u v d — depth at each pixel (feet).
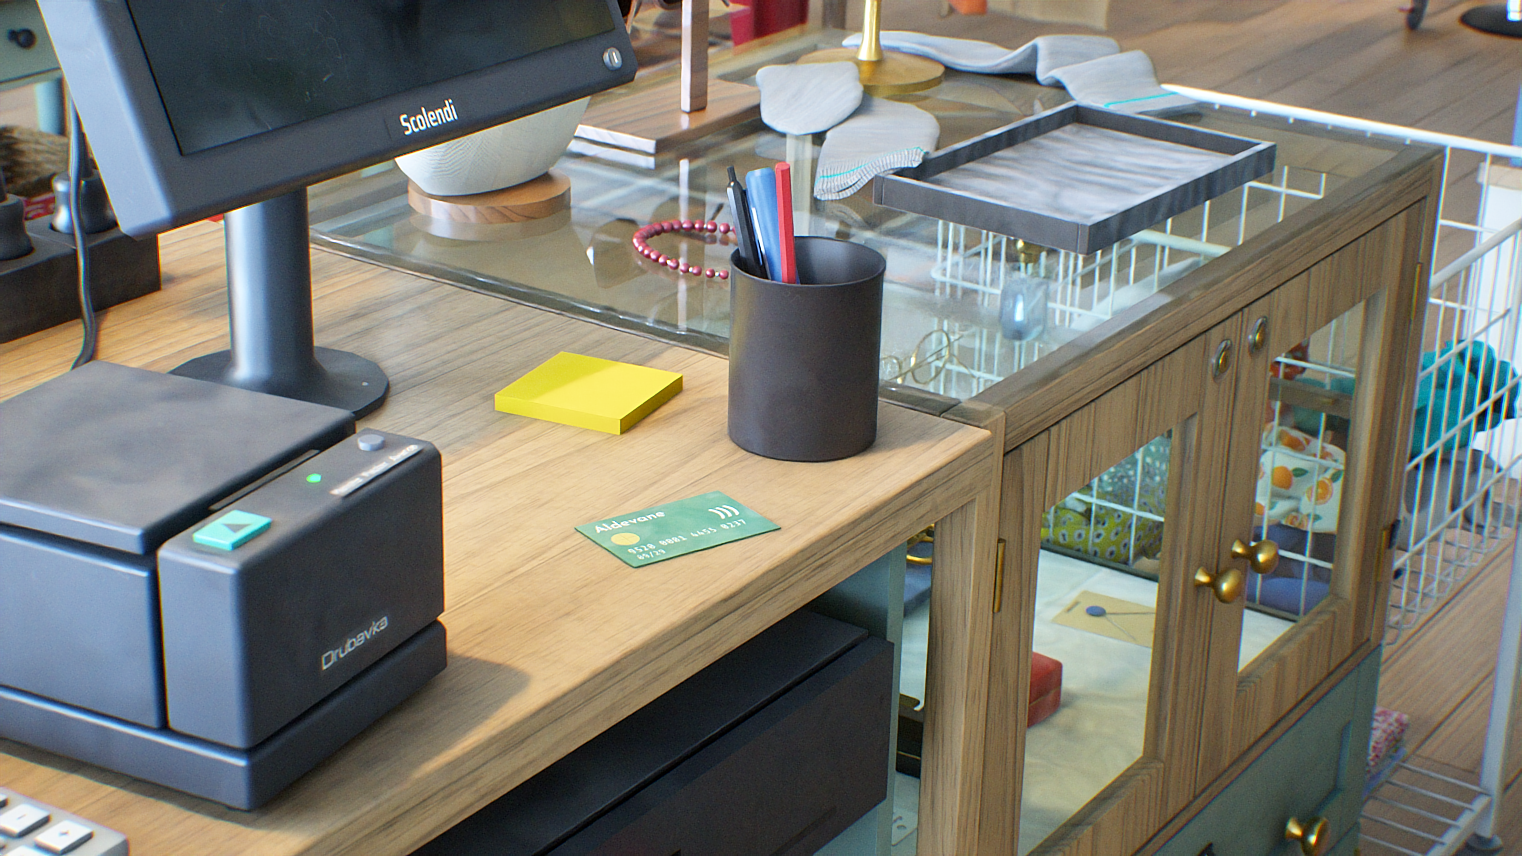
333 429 3.593
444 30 4.367
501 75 4.463
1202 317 5.478
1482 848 8.790
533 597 3.979
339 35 4.181
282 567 3.284
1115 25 20.629
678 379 4.775
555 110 5.708
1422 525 7.977
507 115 4.476
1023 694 5.192
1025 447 4.935
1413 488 8.060
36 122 17.226
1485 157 17.402
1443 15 21.234
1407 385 6.689
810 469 4.468
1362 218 6.130
